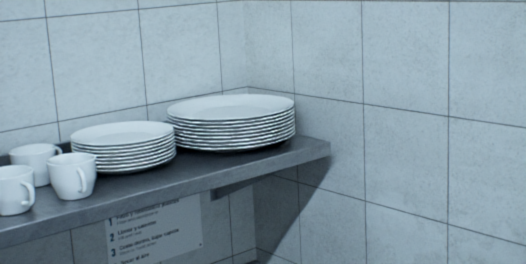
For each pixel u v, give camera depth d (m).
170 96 1.580
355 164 1.487
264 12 1.618
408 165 1.380
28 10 1.352
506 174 1.221
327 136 1.535
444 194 1.328
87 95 1.453
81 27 1.425
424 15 1.290
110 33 1.467
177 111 1.502
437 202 1.343
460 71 1.254
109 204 1.176
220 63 1.654
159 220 1.600
